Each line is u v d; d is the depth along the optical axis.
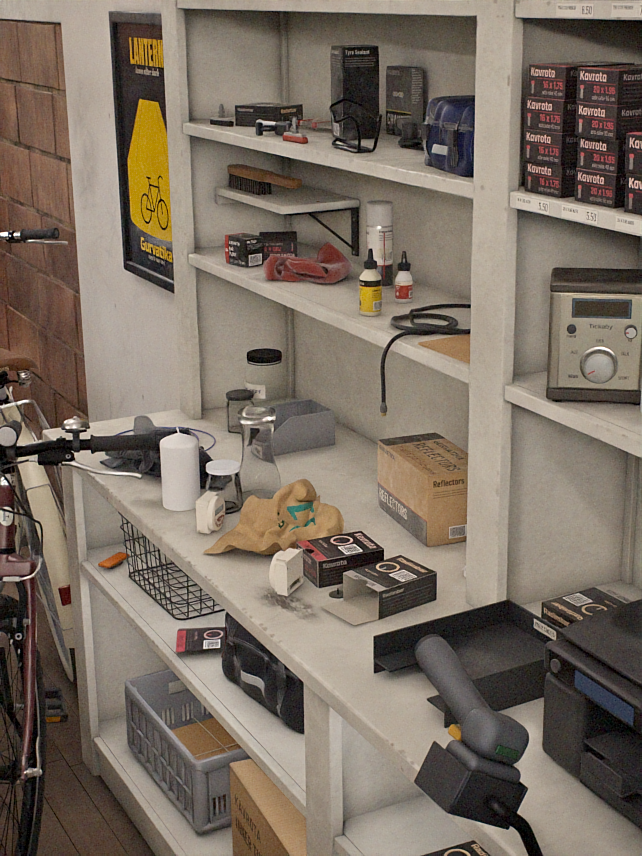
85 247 4.245
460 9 1.950
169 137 2.973
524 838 1.264
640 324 1.851
